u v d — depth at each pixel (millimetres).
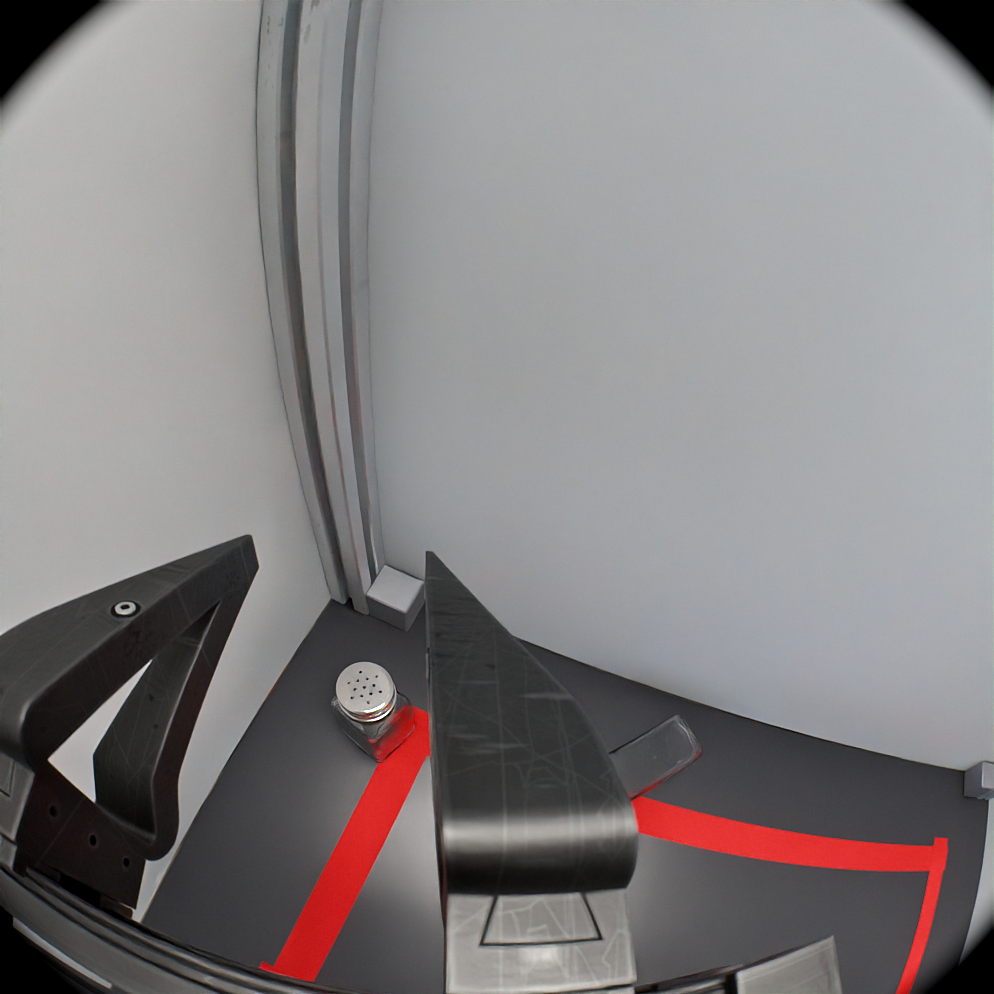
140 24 69
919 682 295
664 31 116
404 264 237
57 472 141
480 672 68
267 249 208
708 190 161
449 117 173
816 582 276
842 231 146
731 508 266
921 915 239
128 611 66
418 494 361
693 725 409
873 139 111
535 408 272
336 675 405
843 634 296
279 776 338
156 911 226
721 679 385
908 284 144
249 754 344
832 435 210
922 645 269
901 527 222
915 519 215
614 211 183
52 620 56
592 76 142
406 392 298
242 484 273
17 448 117
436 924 278
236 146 157
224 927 238
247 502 284
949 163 96
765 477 244
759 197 153
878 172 120
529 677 67
